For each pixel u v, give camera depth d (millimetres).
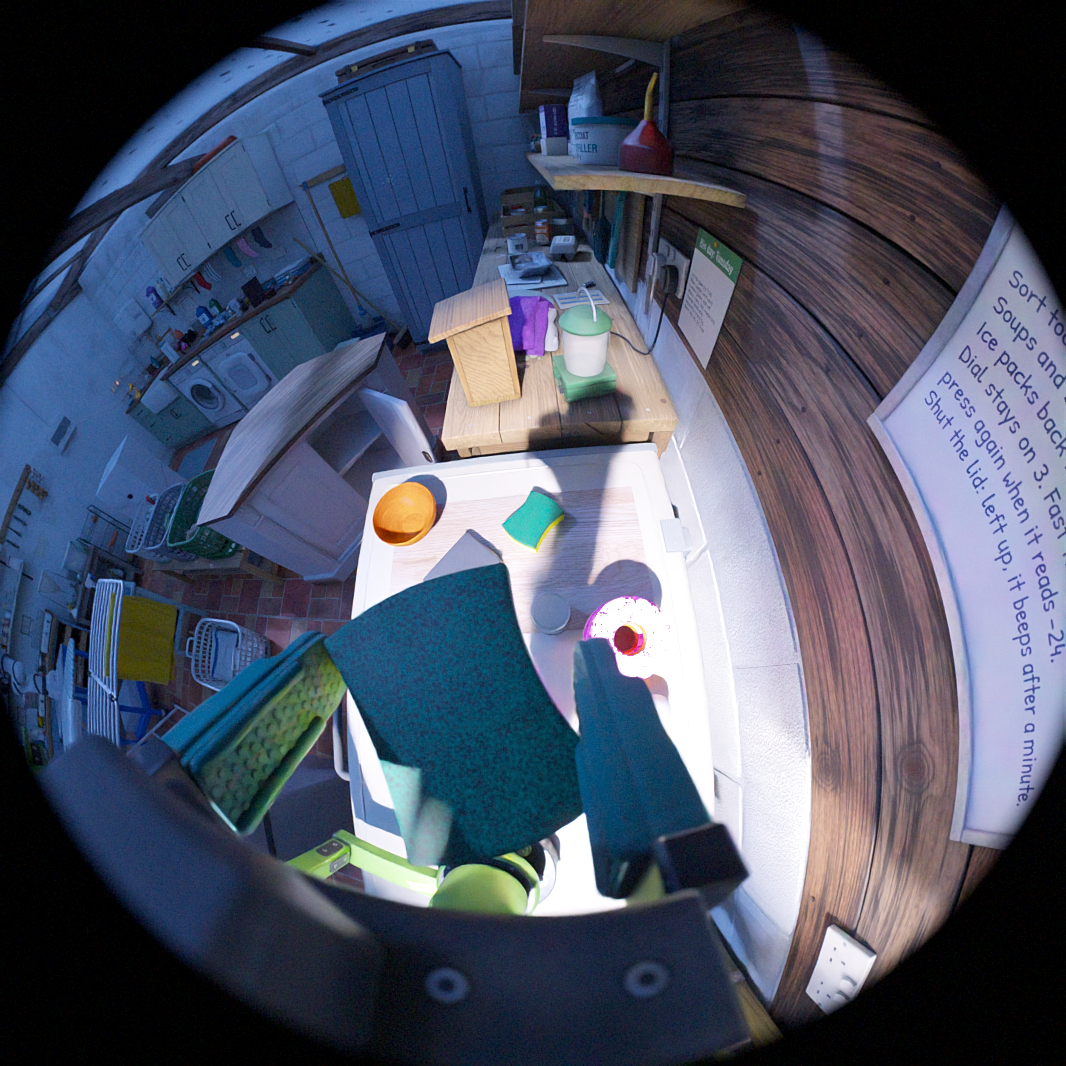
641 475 572
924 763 91
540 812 68
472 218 1284
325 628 1339
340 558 1369
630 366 657
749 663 420
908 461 142
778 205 183
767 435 348
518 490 579
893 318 122
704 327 441
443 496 588
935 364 96
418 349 2100
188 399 1793
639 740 52
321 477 1078
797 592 311
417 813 65
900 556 162
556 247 919
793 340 255
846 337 181
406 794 68
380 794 367
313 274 1539
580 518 541
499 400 629
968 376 71
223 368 1652
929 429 117
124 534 1592
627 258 685
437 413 1865
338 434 1319
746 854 296
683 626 454
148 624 640
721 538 509
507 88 732
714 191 212
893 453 154
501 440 626
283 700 65
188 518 1125
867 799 135
